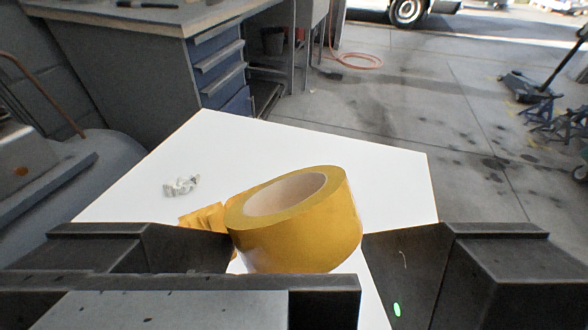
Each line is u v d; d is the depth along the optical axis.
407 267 0.088
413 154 0.554
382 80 2.682
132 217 0.396
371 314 0.308
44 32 0.915
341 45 3.554
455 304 0.062
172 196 0.432
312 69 2.820
